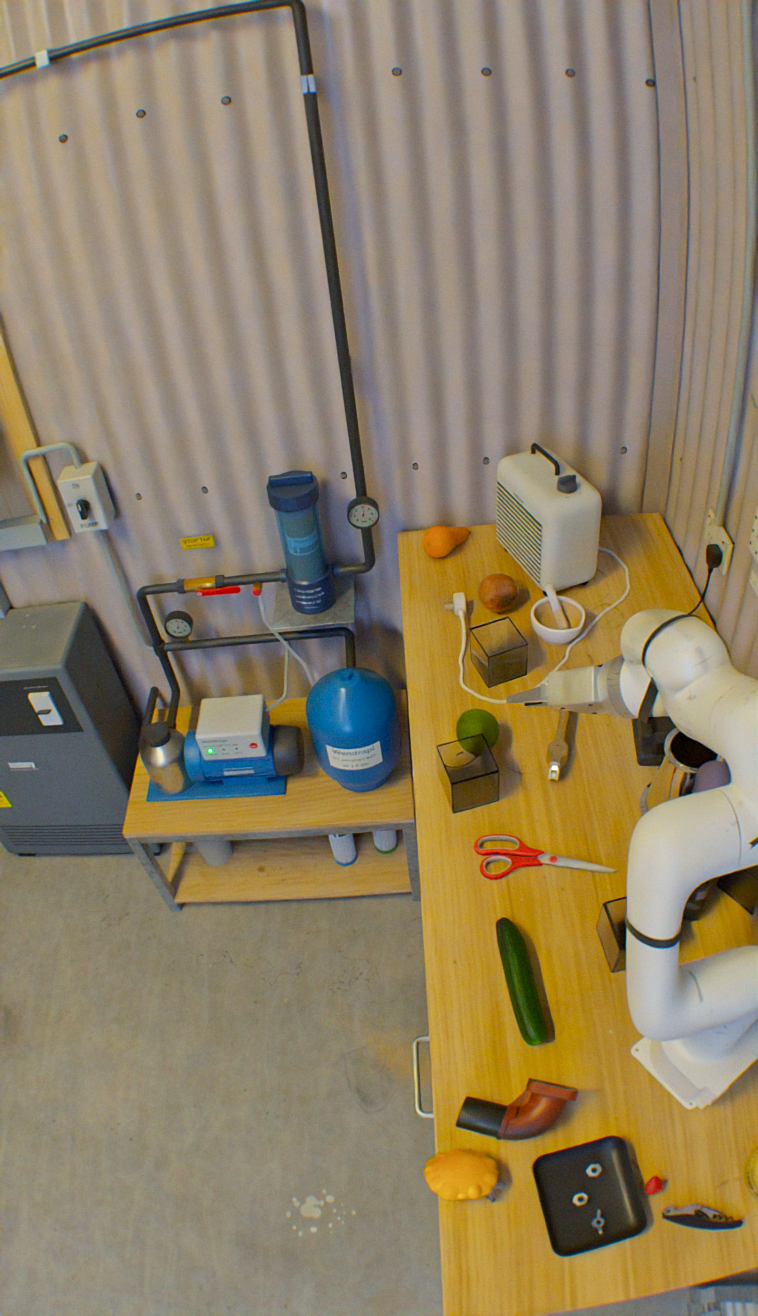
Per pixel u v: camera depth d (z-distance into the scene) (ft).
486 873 3.719
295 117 3.896
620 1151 2.634
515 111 3.880
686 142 3.791
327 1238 4.655
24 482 5.381
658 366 5.008
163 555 6.015
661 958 2.185
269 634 6.280
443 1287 2.278
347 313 4.767
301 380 5.086
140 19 3.292
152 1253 4.500
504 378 5.091
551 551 4.857
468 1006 3.265
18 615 6.098
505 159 4.100
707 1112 2.714
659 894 2.137
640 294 4.698
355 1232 4.689
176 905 6.880
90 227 4.235
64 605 6.126
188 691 6.981
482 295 4.741
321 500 5.730
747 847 2.111
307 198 4.269
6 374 4.789
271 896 6.796
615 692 2.986
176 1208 4.844
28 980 6.444
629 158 4.065
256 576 5.869
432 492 5.690
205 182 4.124
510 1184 2.623
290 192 4.207
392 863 6.950
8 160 3.832
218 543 5.989
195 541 5.887
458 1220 2.521
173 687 6.599
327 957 6.545
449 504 5.820
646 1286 2.137
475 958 3.435
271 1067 5.818
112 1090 5.655
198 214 4.245
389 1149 5.228
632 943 2.284
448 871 3.787
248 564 6.102
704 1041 2.579
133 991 6.373
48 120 3.700
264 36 3.459
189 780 6.267
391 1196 4.917
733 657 4.619
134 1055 5.910
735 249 3.622
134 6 3.211
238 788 6.274
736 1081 2.793
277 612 5.909
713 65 3.051
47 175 3.958
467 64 3.667
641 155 4.026
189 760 6.041
